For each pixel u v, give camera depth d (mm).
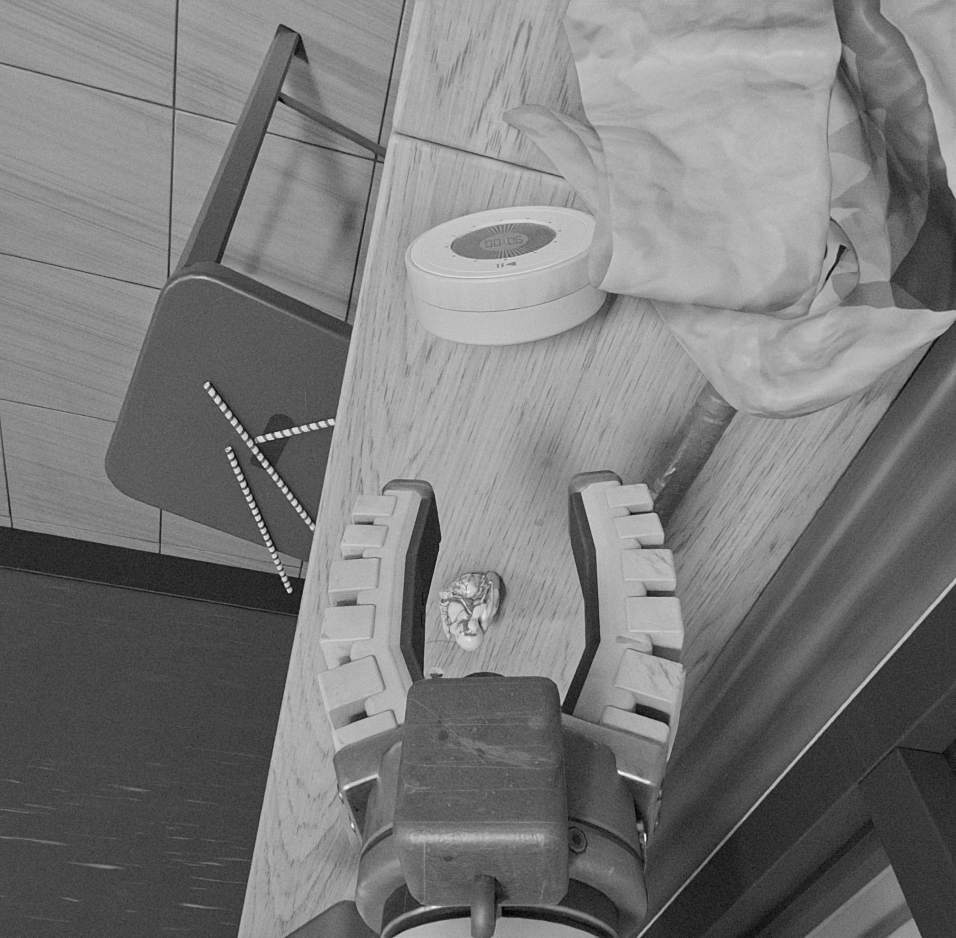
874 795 481
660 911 703
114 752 1378
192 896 1234
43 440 1553
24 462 1585
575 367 400
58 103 1181
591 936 121
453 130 331
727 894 610
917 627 474
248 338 692
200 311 676
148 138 1212
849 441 430
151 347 697
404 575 185
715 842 628
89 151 1223
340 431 423
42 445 1560
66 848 1241
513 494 451
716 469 441
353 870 715
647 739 146
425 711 115
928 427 386
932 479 406
